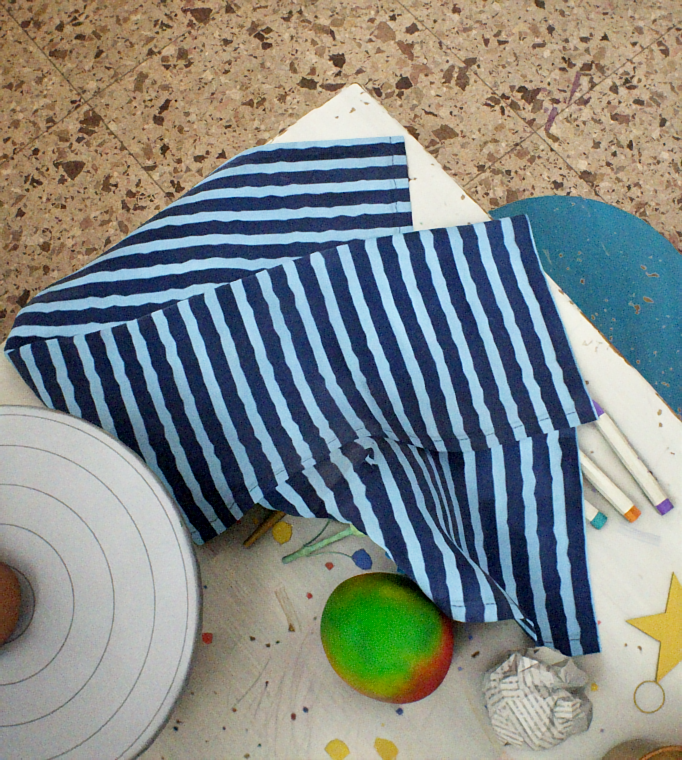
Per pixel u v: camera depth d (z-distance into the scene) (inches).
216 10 49.32
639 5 49.33
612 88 47.88
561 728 19.36
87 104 47.86
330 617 19.14
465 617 19.27
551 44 48.61
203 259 23.89
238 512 21.30
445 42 48.64
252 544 22.31
